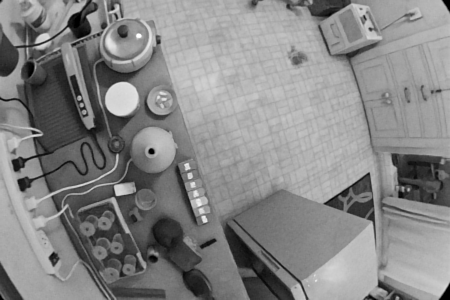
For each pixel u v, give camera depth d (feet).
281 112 5.344
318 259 2.624
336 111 5.792
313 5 5.256
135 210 1.970
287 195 4.891
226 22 4.946
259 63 5.175
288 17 5.370
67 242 1.800
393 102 4.922
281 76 5.328
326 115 5.699
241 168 5.128
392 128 5.252
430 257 4.403
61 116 1.800
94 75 1.869
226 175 5.046
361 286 2.758
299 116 5.476
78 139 1.851
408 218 5.118
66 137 1.822
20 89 1.623
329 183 5.789
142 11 4.439
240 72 5.063
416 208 4.751
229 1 4.948
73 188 1.860
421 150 4.431
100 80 1.902
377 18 4.318
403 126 4.819
